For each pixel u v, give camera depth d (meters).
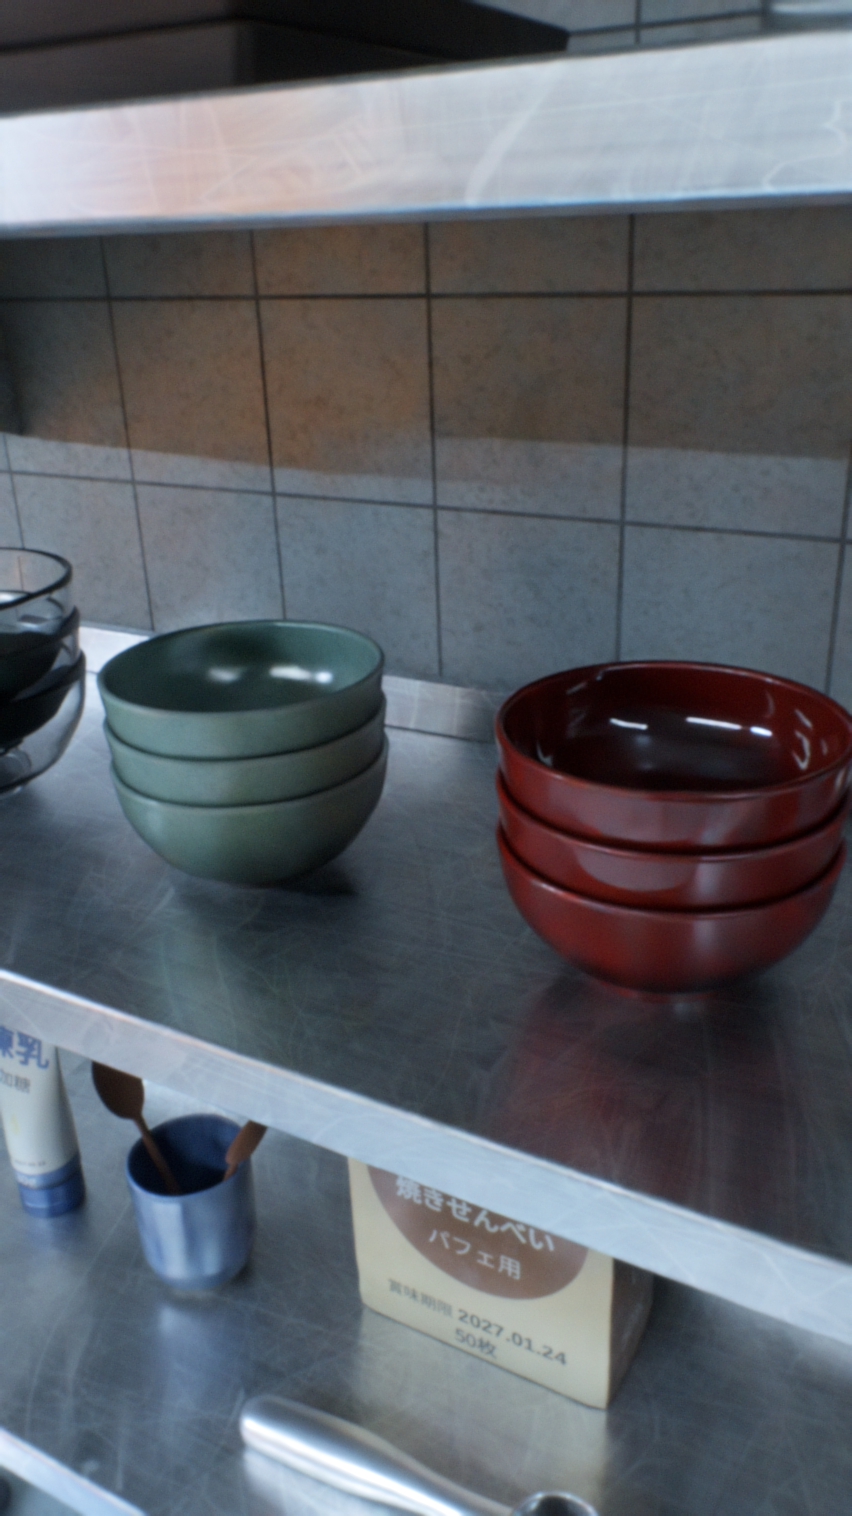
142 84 0.314
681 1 0.467
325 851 0.476
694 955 0.370
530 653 0.609
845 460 0.501
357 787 0.469
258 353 0.621
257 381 0.628
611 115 0.232
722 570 0.544
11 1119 0.711
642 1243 0.340
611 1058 0.389
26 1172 0.721
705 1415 0.599
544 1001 0.418
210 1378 0.628
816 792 0.358
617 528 0.561
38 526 0.746
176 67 0.307
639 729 0.456
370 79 0.253
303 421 0.623
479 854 0.518
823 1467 0.572
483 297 0.551
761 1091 0.371
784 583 0.532
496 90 0.241
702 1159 0.345
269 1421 0.580
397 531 0.620
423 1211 0.611
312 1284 0.682
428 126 0.251
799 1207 0.327
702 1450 0.582
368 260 0.572
